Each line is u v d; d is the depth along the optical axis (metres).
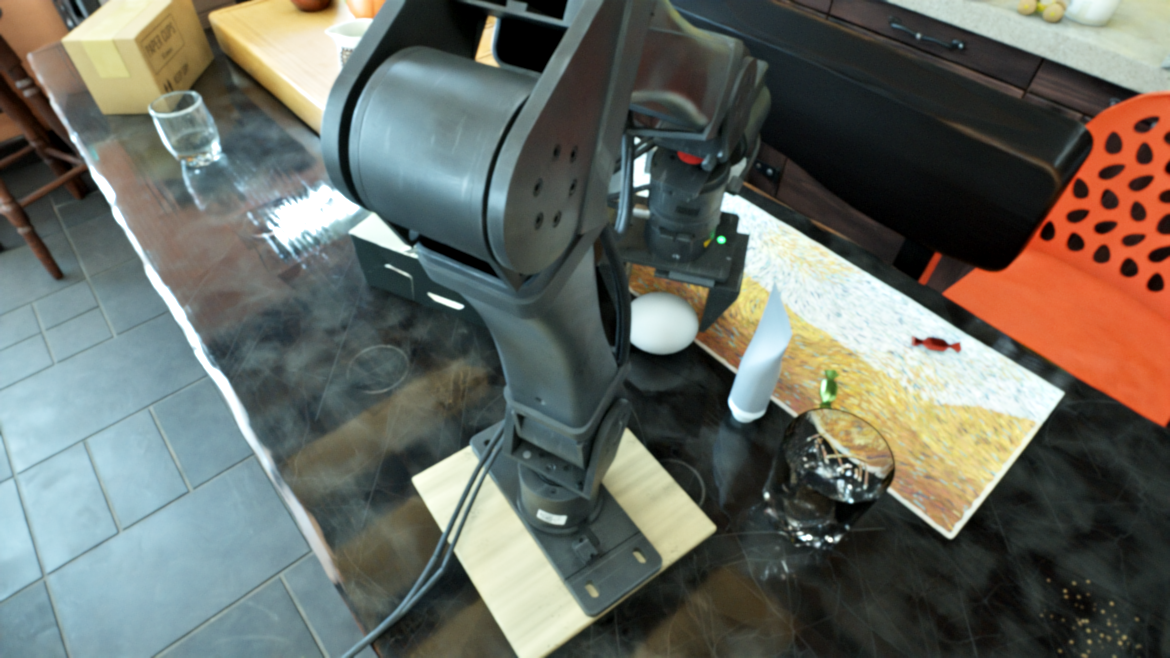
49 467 1.397
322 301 0.710
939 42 1.335
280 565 1.257
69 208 2.029
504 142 0.192
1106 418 0.610
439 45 0.238
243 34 1.025
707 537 0.529
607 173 0.248
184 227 0.796
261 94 1.025
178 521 1.316
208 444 1.442
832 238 0.789
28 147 1.847
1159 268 1.128
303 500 0.548
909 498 0.552
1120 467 0.574
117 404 1.513
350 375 0.640
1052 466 0.574
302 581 1.236
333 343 0.668
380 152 0.205
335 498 0.550
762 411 0.590
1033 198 0.692
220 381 0.637
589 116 0.218
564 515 0.488
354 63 0.211
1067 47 1.177
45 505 1.335
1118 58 1.125
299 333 0.678
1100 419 0.609
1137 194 1.121
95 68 0.926
